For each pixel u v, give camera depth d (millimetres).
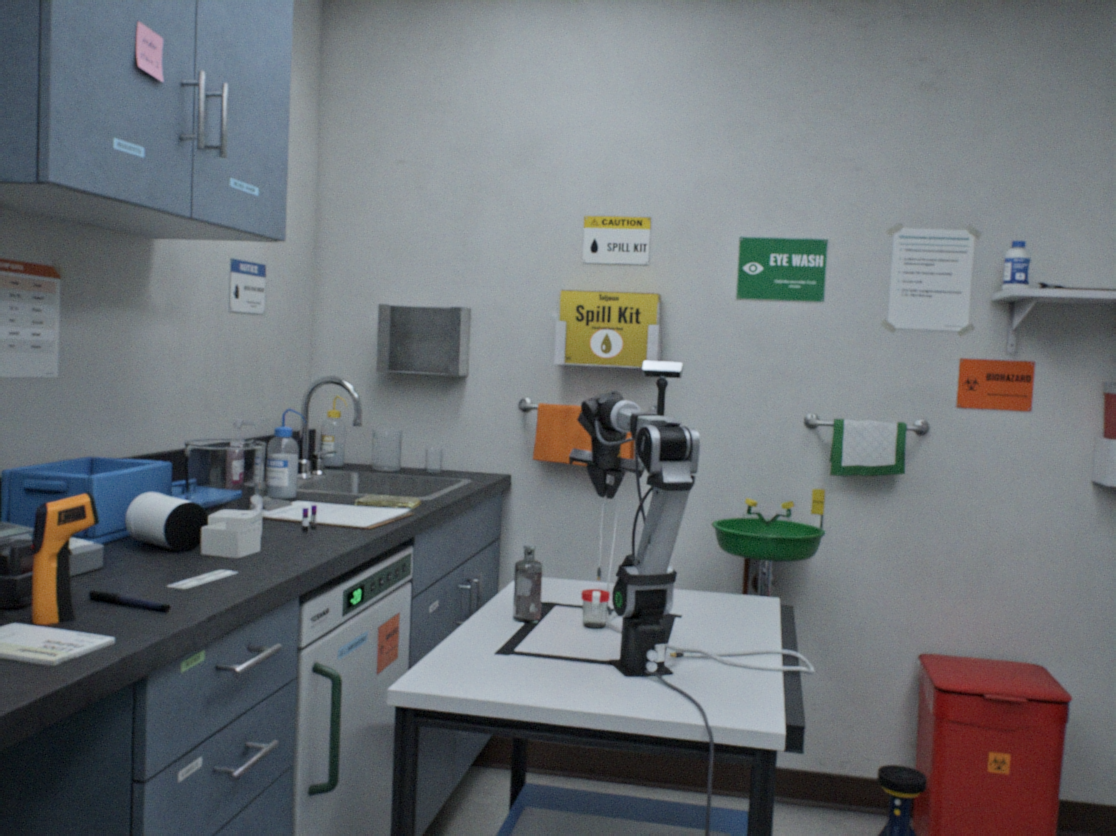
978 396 2918
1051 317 2876
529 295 3134
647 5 3029
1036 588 2918
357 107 3201
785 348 3008
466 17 3126
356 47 3192
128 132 1733
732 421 3045
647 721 1595
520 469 3166
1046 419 2891
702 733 1580
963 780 2654
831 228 2968
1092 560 2888
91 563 1633
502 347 3157
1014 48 2858
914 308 2938
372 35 3181
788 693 1752
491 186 3139
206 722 1467
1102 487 2874
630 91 3050
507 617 2151
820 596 3025
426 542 2436
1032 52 2851
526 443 3159
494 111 3125
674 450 1746
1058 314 2872
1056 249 2865
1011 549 2925
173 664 1373
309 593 1850
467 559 2826
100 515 1826
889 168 2932
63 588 1346
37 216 1997
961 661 2838
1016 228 2880
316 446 3280
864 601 3004
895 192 2933
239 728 1567
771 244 2998
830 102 2952
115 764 1327
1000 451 2917
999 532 2928
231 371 2773
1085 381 2868
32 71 1541
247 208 2147
